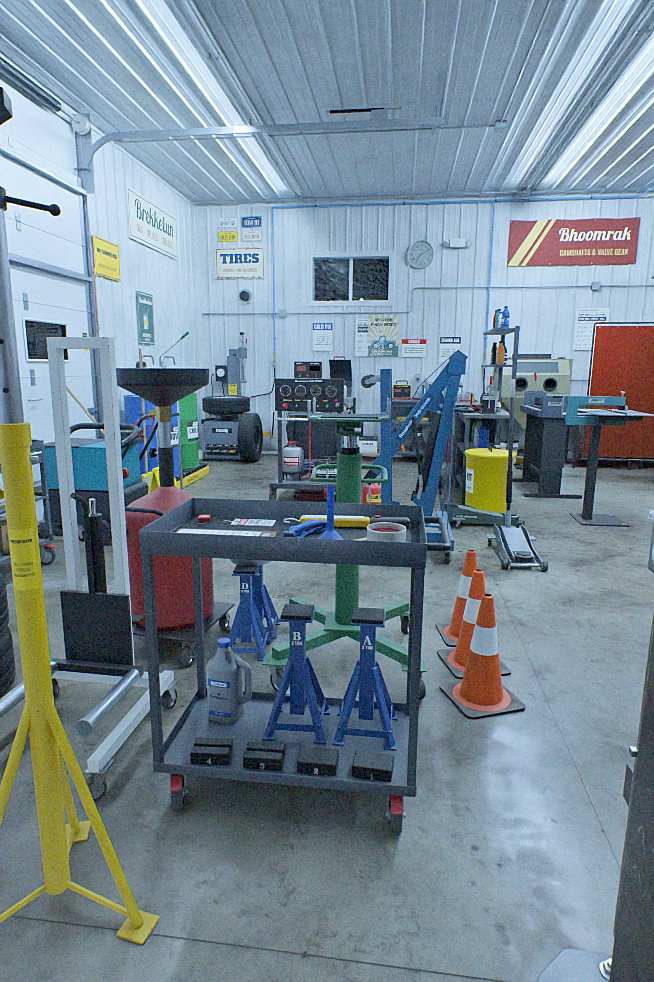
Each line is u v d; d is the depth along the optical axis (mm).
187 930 1463
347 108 5453
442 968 1374
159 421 2745
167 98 5268
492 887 1588
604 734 2254
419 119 5107
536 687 2582
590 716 2370
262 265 8797
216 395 9303
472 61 4601
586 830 1786
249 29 4181
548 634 3096
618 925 1235
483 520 5124
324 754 1847
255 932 1459
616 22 4070
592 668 2748
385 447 4175
